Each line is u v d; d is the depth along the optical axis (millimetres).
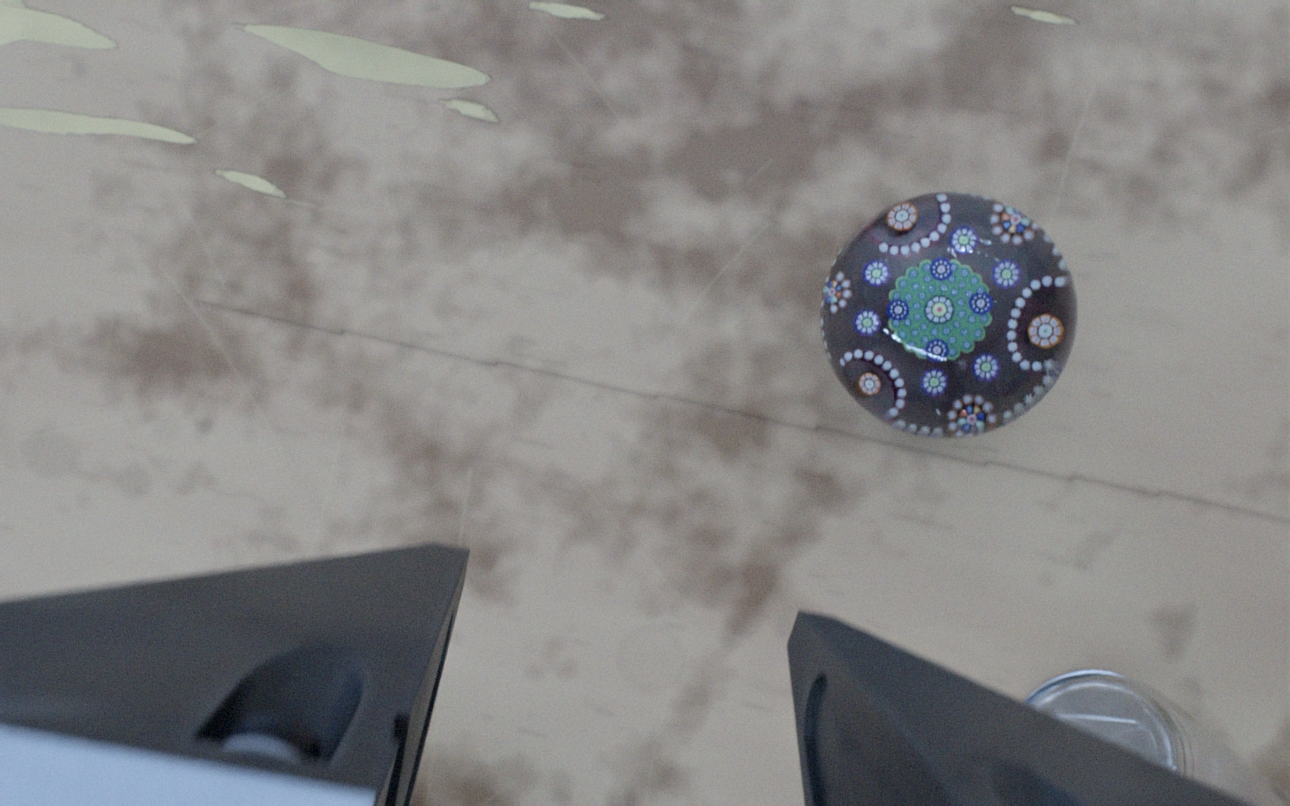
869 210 337
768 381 342
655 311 346
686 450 346
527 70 348
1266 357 325
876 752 90
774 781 345
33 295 369
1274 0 323
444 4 351
